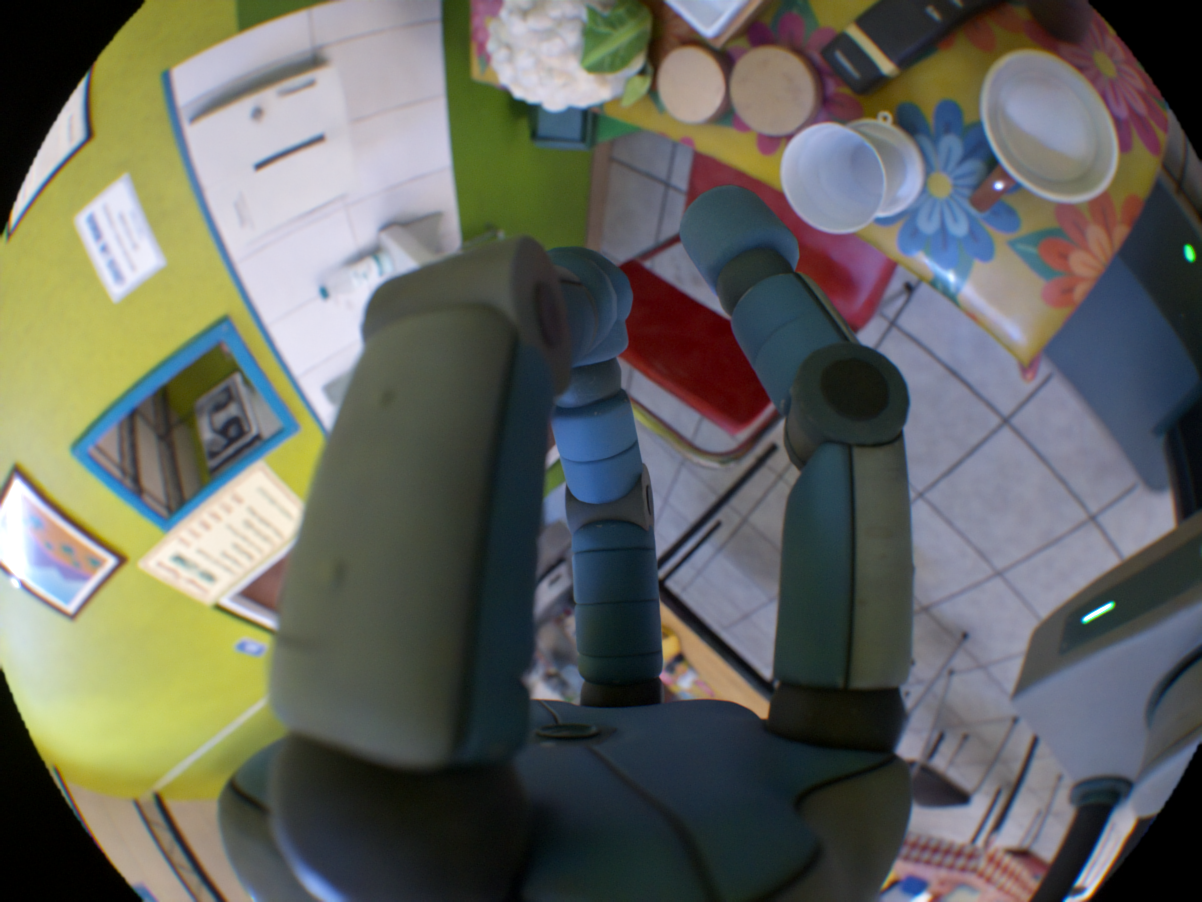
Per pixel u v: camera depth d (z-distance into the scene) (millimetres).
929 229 266
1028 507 905
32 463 401
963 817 1824
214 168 470
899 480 63
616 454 109
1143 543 602
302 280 881
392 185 895
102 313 481
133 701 958
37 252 234
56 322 369
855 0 182
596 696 101
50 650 499
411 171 904
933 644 1448
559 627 5662
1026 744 1189
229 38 351
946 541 1196
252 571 1310
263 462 1114
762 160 336
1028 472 868
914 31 162
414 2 565
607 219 1540
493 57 315
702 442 1917
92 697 719
